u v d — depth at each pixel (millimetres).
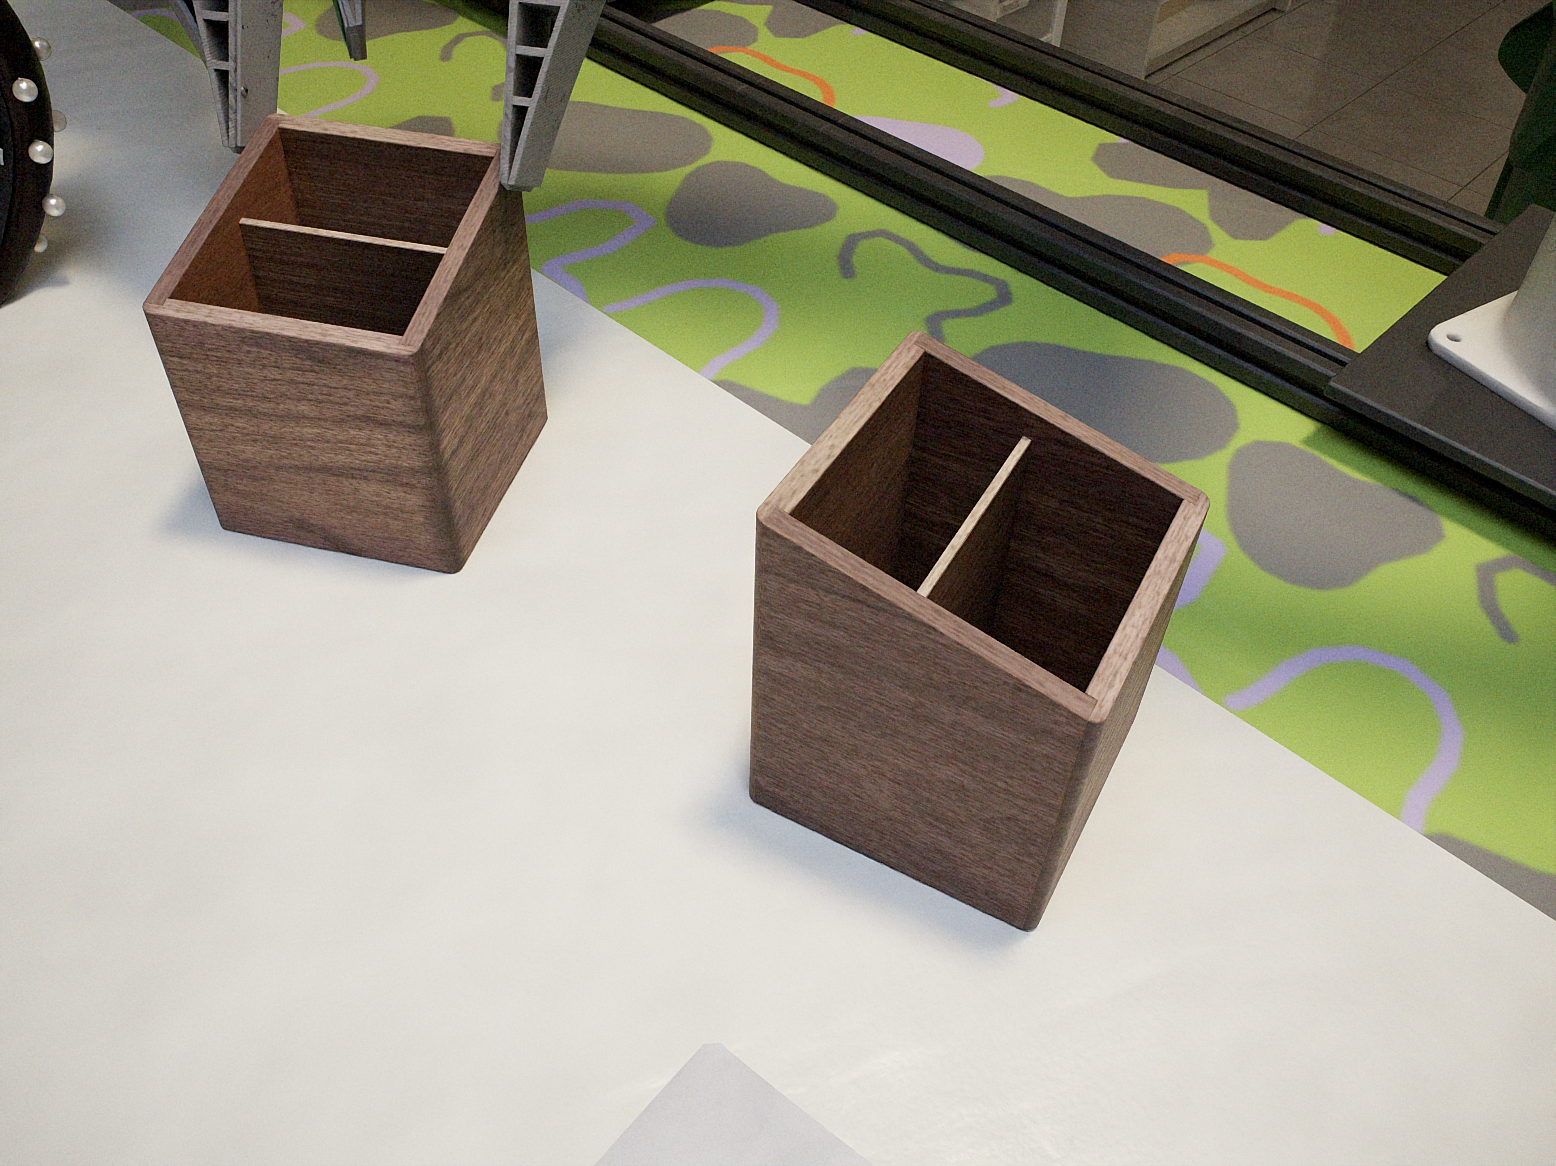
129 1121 277
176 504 413
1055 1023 300
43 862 321
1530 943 318
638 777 345
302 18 677
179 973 301
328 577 393
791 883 324
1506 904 326
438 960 306
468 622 382
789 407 459
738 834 334
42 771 340
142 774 340
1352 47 2855
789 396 463
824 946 312
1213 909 323
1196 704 369
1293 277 530
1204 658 382
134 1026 292
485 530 409
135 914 312
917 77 649
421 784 341
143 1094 281
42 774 339
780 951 311
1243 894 326
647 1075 289
